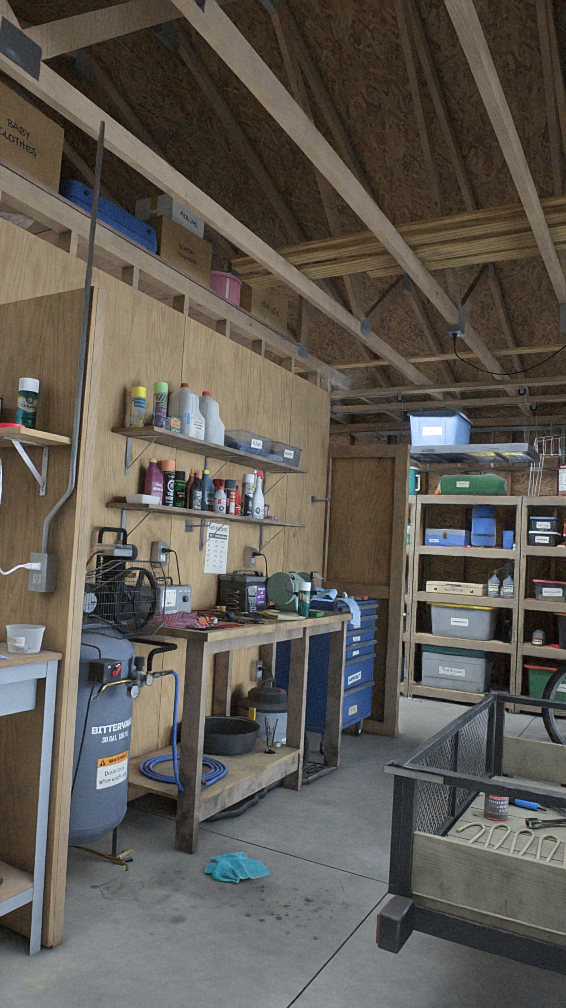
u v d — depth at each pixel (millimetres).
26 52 1988
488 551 5901
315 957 2078
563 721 5465
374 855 2834
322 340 6098
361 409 6242
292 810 3294
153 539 3407
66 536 2124
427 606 6578
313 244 3219
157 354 3411
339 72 3684
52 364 2222
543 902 1471
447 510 6678
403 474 4871
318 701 4257
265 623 3267
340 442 7299
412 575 6208
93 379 2169
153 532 3406
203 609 3789
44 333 2255
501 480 5969
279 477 4521
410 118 3857
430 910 1597
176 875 2564
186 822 2775
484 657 5890
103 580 2721
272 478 4440
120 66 3922
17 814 2128
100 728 2446
